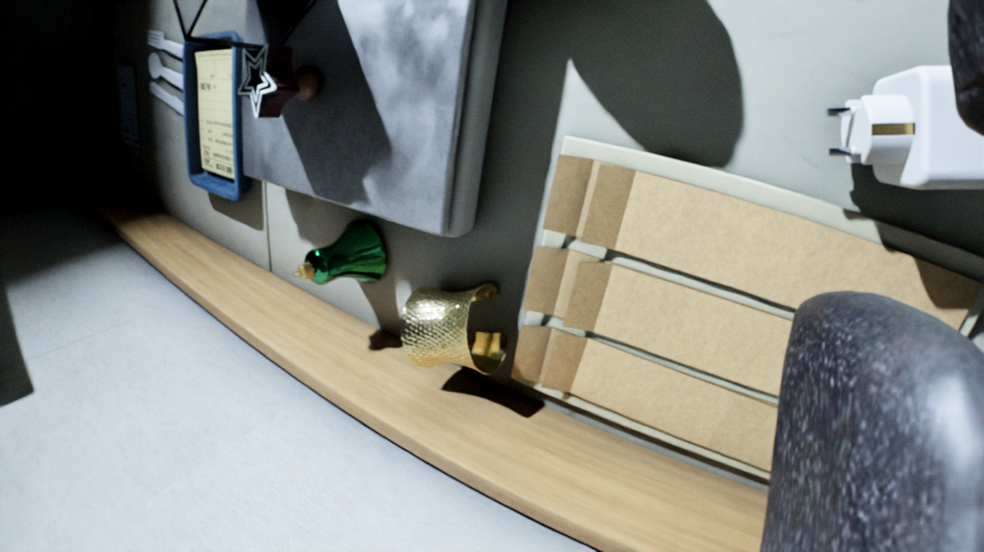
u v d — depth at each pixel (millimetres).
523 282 276
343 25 228
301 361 300
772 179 183
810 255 175
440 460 243
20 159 914
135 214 536
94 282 383
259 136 302
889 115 117
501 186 261
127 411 238
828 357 55
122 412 235
